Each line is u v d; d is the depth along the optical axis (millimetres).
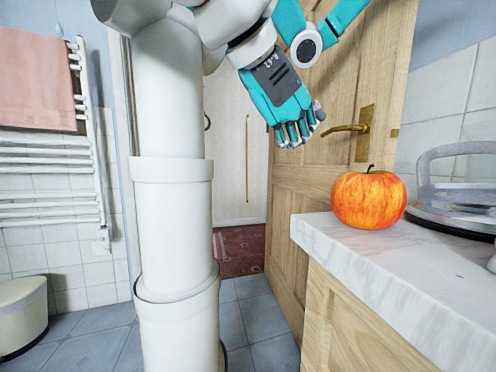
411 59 505
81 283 1020
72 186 935
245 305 1108
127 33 207
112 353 812
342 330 197
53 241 948
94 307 1062
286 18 388
